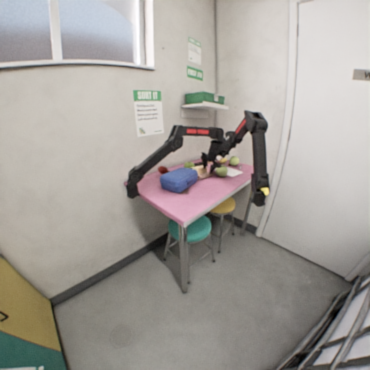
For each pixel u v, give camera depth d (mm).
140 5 526
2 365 168
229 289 962
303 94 717
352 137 591
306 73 635
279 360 484
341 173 717
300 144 878
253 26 681
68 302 792
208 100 903
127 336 663
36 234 591
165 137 1016
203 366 523
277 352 526
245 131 695
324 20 391
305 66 616
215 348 609
